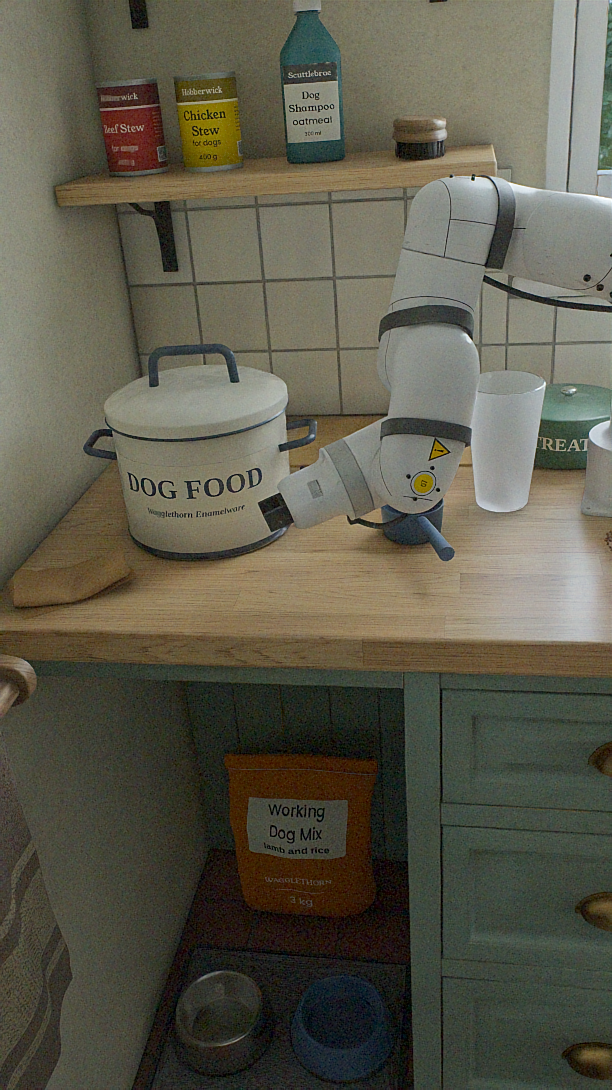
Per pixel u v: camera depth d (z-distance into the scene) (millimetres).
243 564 1025
